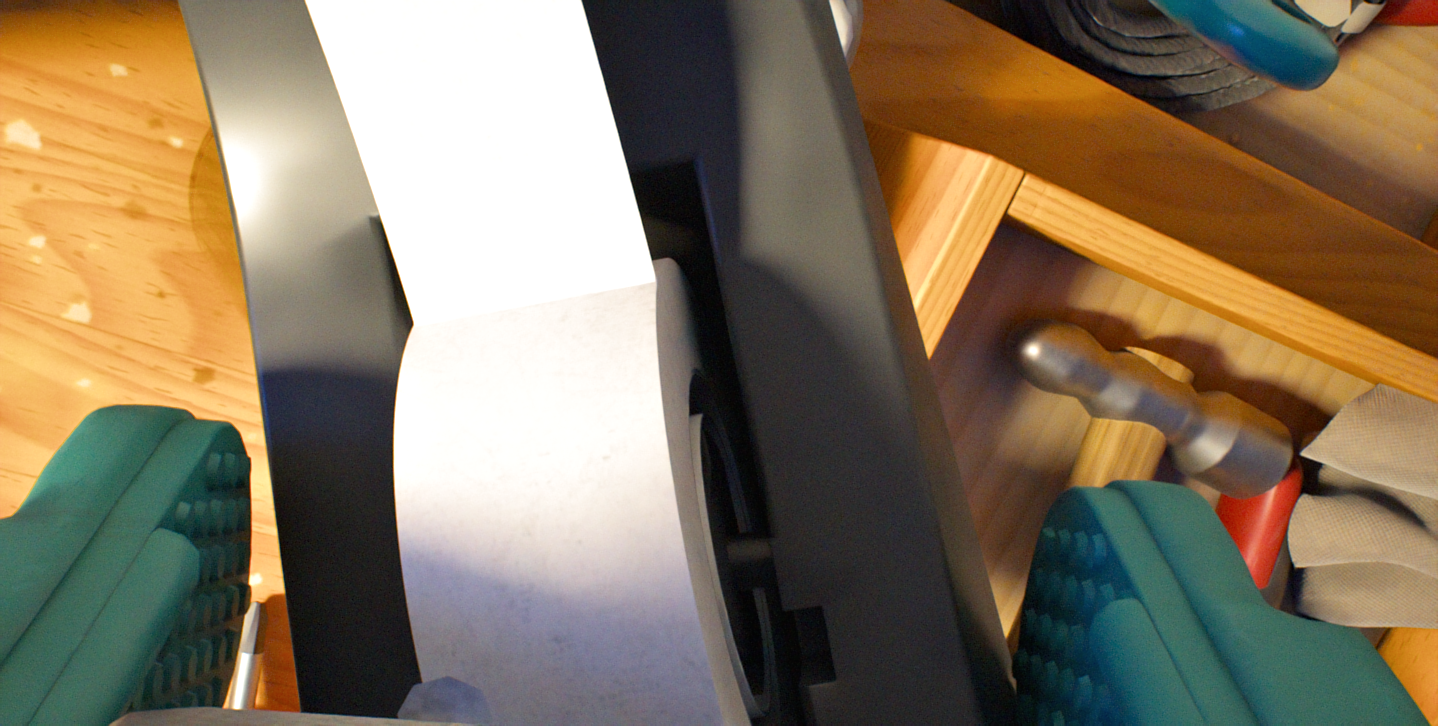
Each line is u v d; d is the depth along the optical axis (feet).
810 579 0.430
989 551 1.710
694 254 0.507
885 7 1.503
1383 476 1.690
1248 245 1.755
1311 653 0.351
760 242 0.448
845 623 0.427
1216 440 1.666
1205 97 1.758
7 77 1.237
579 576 0.368
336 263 0.461
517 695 0.369
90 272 1.302
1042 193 1.350
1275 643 0.353
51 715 0.294
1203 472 1.685
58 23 1.239
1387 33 1.937
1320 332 1.517
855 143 0.455
